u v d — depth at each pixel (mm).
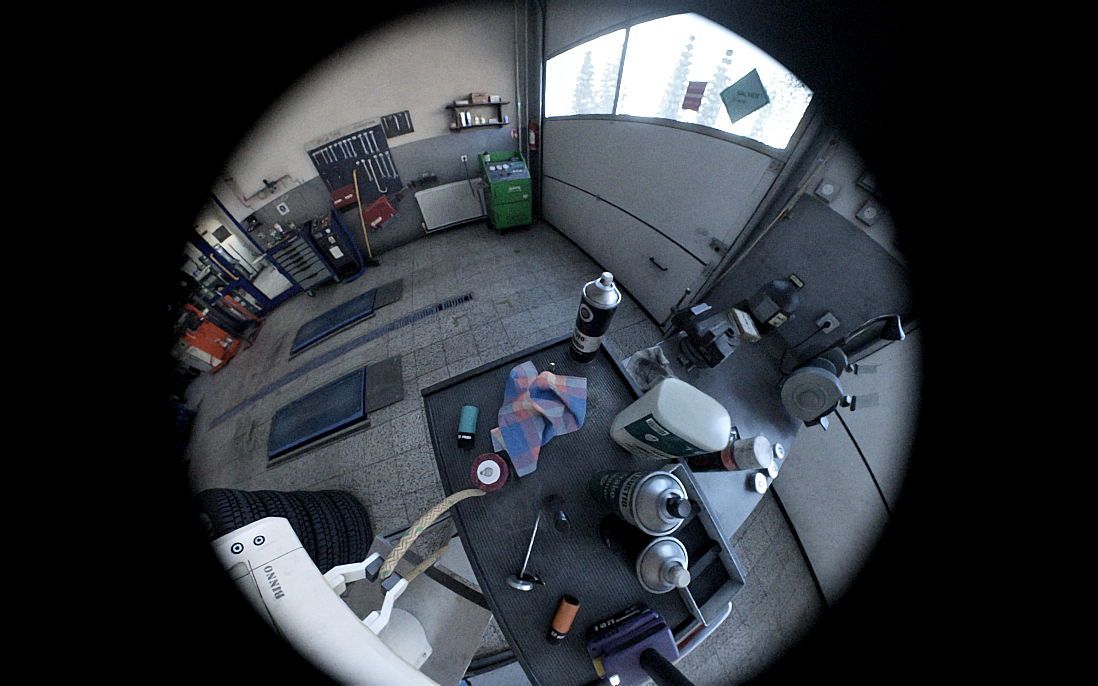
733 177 679
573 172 1864
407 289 2090
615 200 1585
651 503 148
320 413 1237
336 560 553
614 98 932
